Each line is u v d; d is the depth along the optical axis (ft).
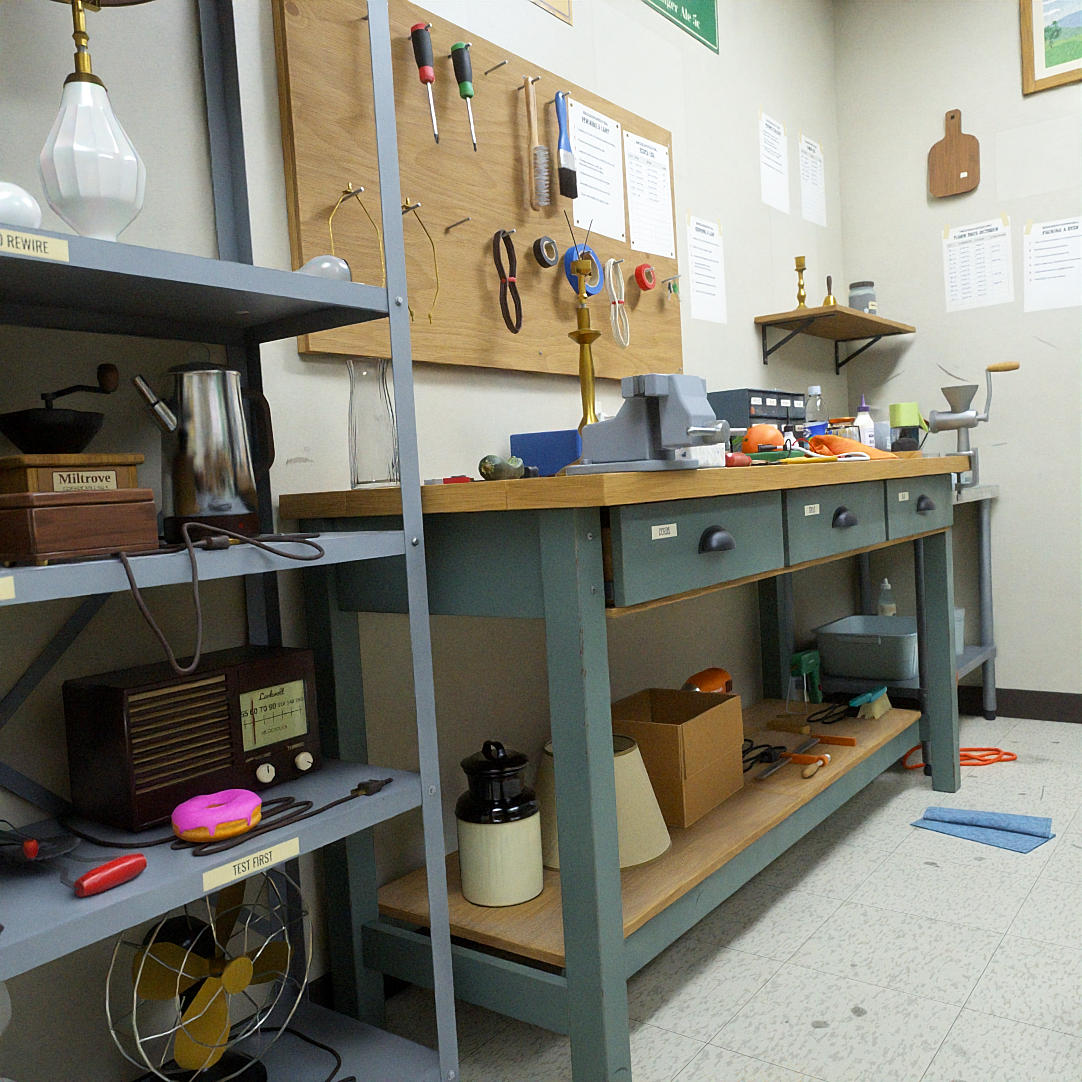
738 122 9.797
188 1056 4.175
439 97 6.199
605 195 7.689
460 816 5.354
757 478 5.202
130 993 4.597
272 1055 4.732
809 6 11.284
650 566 4.554
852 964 5.928
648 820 5.866
